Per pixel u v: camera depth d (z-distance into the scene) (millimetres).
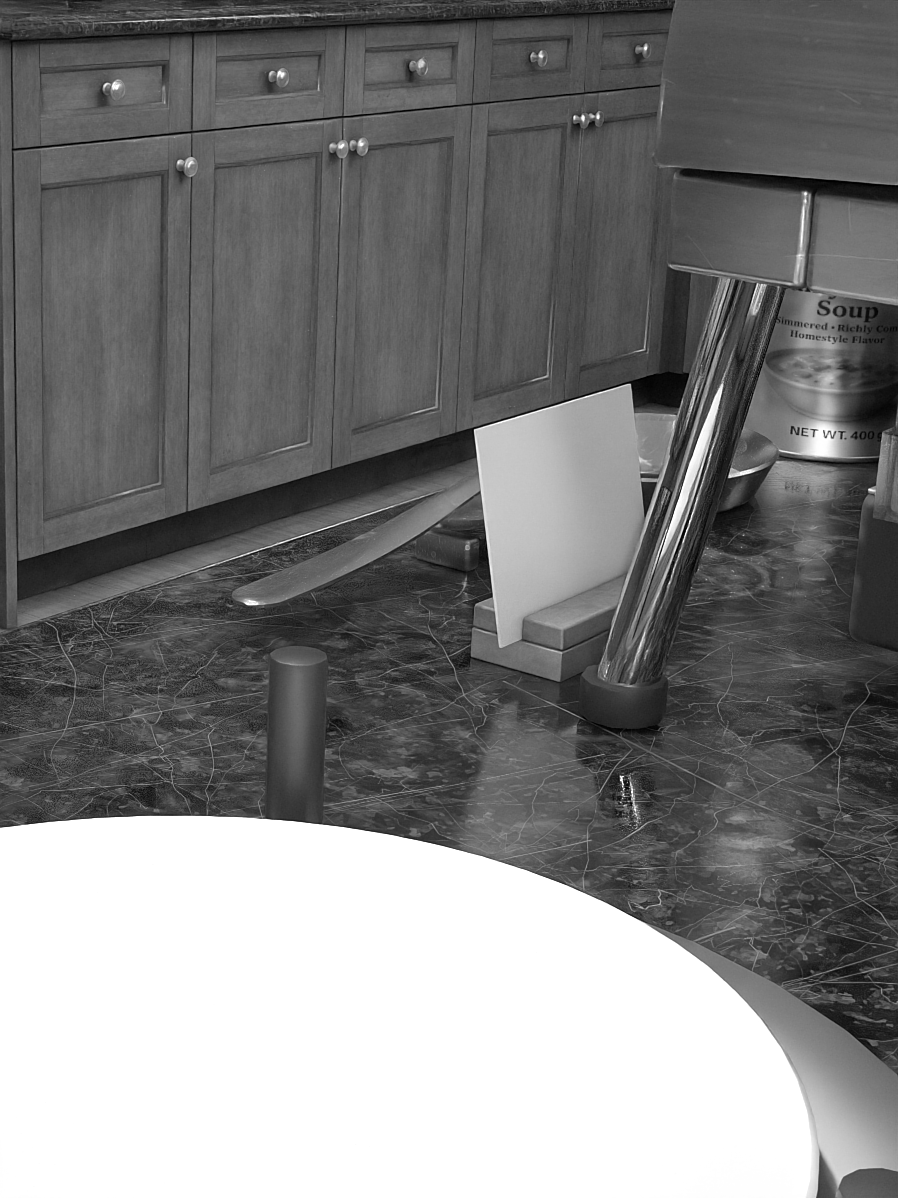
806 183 599
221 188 3615
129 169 3424
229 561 798
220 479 3762
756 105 590
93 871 506
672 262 622
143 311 3529
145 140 3438
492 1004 473
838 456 972
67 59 3269
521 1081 448
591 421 732
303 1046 458
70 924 494
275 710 532
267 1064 450
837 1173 436
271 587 728
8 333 3296
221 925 498
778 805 613
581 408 727
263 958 490
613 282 4674
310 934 496
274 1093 440
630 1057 447
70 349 3416
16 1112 429
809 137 583
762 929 541
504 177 4263
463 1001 475
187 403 3651
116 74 3367
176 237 3543
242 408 3780
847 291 594
